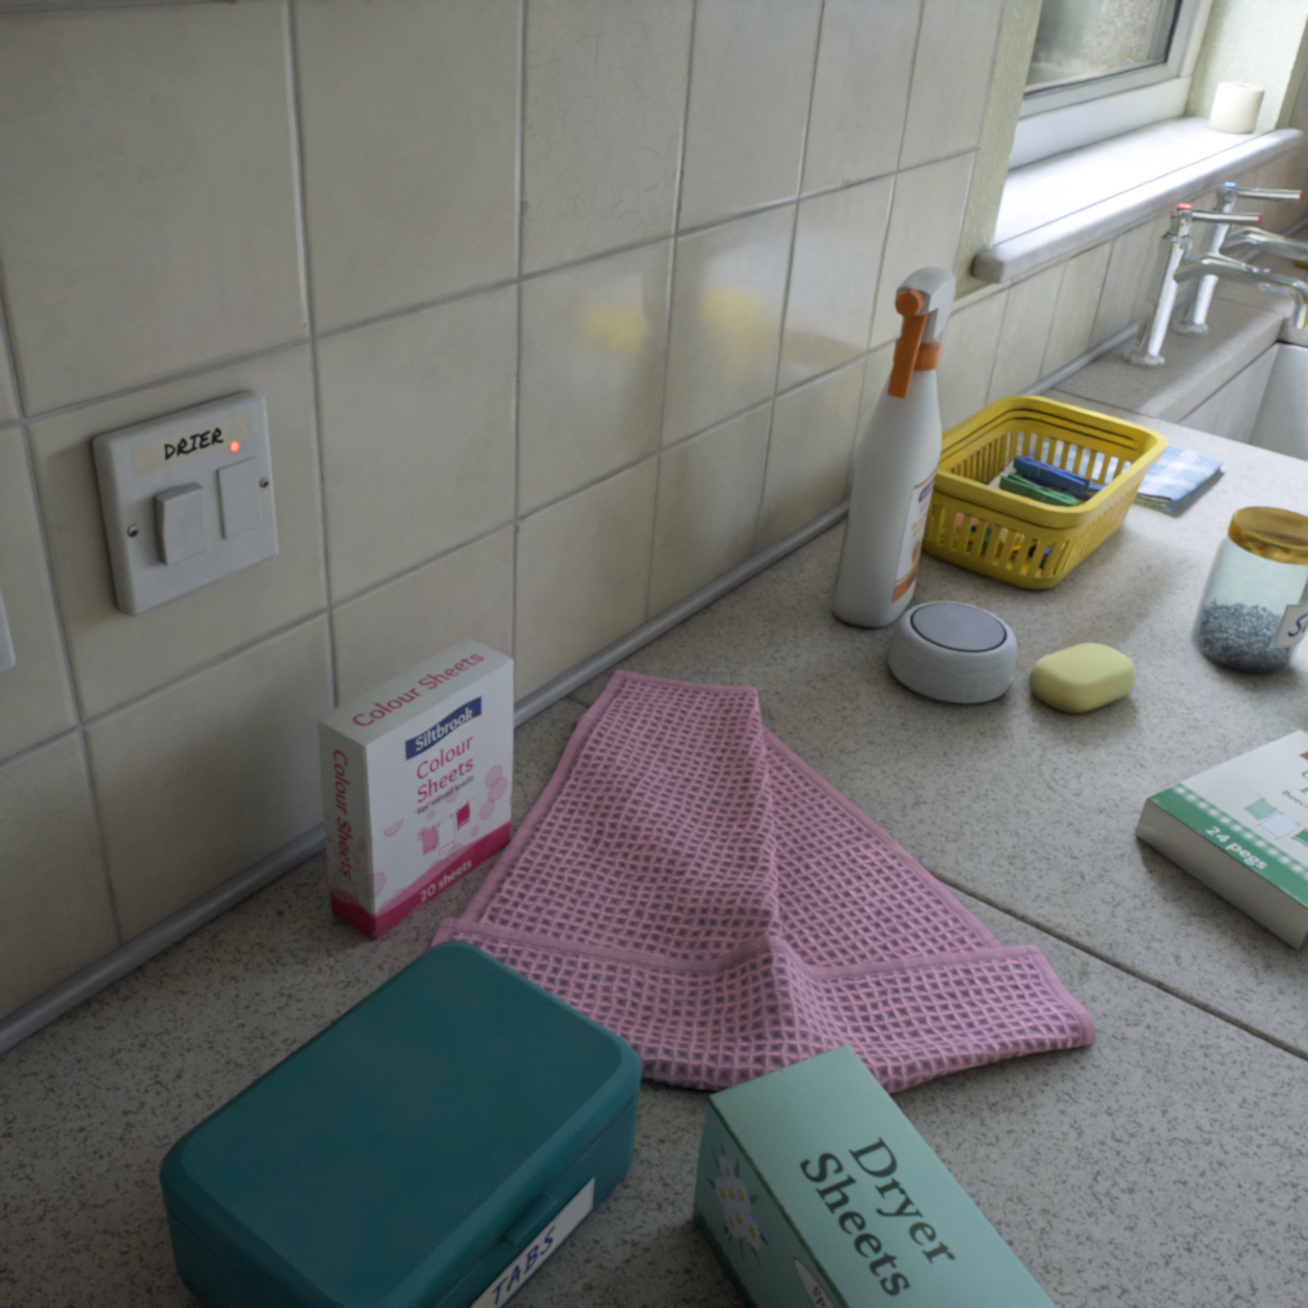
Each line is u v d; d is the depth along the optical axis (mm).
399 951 721
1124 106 1847
